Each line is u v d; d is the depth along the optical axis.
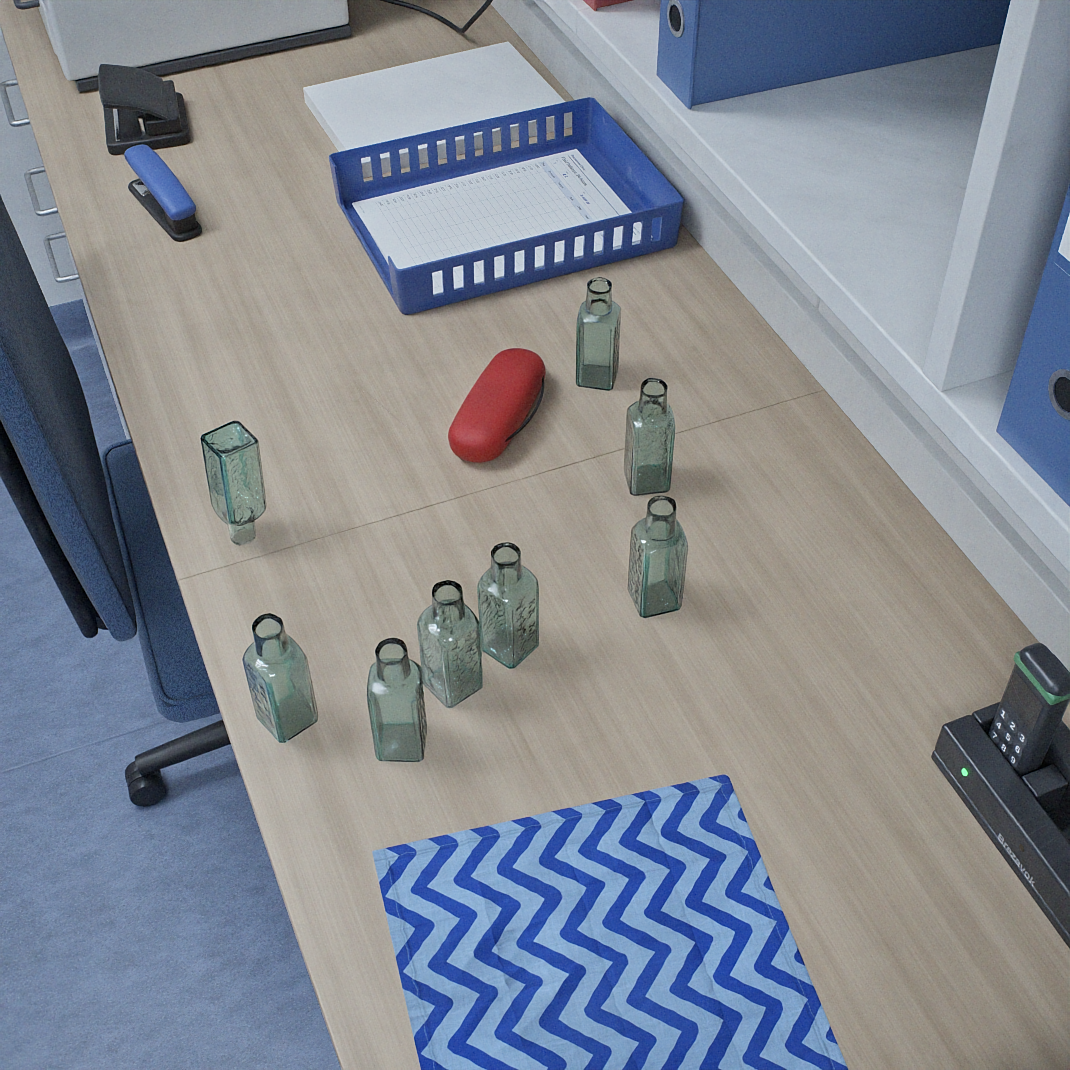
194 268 1.626
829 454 1.409
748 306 1.574
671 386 1.480
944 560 1.310
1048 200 0.685
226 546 1.325
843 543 1.326
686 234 1.669
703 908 1.065
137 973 1.831
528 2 1.951
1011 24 0.616
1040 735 1.061
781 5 0.930
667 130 0.974
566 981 1.025
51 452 1.296
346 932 1.053
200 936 1.868
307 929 1.055
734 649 1.239
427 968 1.032
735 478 1.386
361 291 1.594
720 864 1.091
